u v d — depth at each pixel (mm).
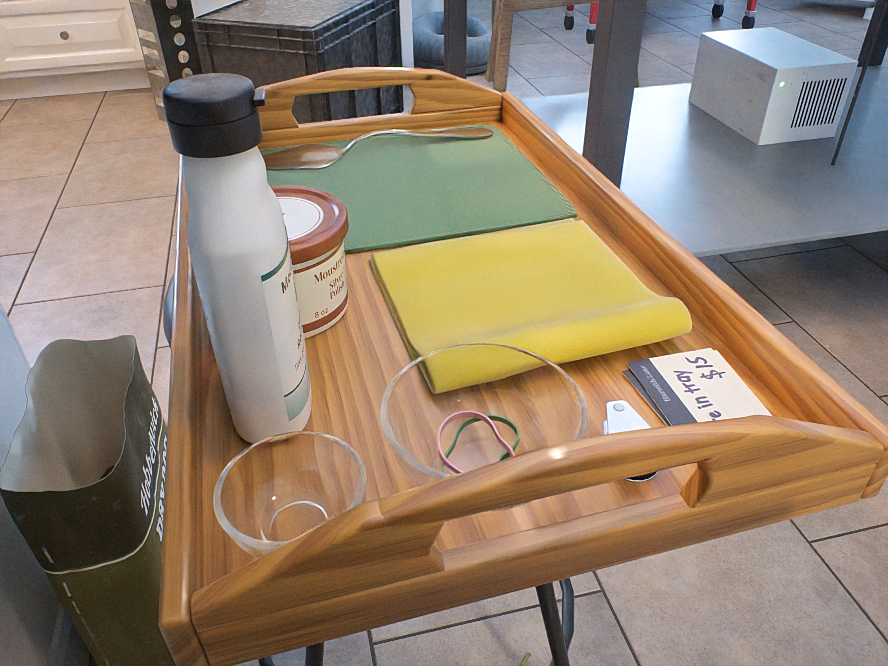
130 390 788
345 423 358
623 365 392
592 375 385
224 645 258
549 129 608
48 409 847
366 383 383
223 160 275
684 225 1381
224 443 348
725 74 1778
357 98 2250
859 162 1608
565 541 280
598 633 956
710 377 377
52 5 2573
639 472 266
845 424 325
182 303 401
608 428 334
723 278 1664
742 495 295
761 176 1556
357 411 365
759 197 1474
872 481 317
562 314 416
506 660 928
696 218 1404
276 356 315
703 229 1367
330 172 599
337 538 242
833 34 3387
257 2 2196
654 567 1037
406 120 673
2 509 784
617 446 257
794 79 1616
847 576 1020
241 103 266
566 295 435
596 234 512
